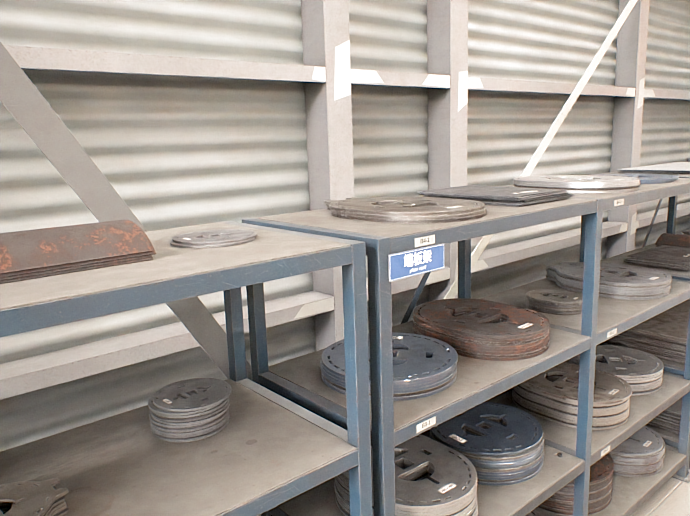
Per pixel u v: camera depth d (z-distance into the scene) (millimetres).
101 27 2265
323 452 1394
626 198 2172
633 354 2988
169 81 2488
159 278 1040
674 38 5594
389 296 1415
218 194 2690
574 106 4596
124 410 2534
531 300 2461
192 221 2626
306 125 2937
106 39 2292
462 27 3344
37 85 2145
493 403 2448
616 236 5113
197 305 1918
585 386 2167
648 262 3169
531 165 3715
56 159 1591
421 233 1464
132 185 2440
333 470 1365
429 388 1678
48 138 1572
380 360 1425
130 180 2432
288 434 1486
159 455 1406
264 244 1352
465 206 1692
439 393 1694
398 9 3287
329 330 3041
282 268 1202
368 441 1429
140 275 1070
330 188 2863
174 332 2478
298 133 2931
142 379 2572
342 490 1928
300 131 2951
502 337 1917
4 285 1026
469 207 1665
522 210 1803
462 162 3489
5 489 1184
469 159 3852
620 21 4230
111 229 1212
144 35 2372
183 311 1888
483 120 3873
